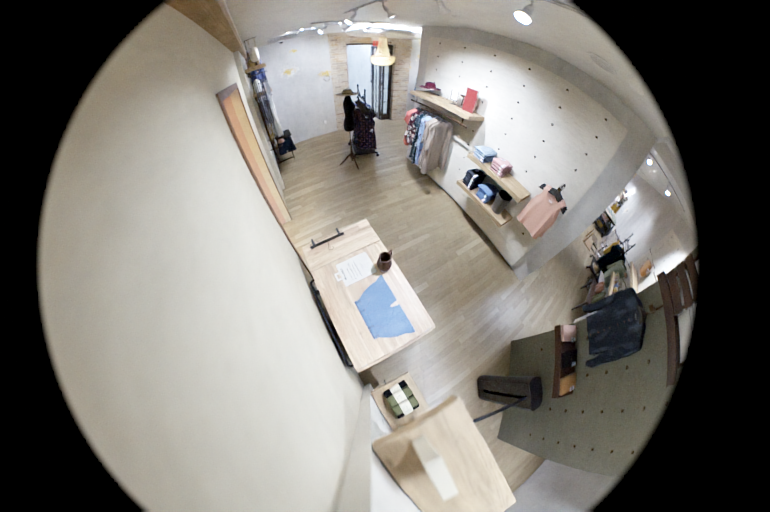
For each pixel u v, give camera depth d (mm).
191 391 126
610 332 494
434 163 2782
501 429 1458
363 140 3426
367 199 3280
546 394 1072
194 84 251
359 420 756
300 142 4507
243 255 511
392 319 1450
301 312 972
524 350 1734
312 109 3863
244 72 1321
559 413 768
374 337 1386
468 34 945
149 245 140
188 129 265
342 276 1626
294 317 793
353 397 1041
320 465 255
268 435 205
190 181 281
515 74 928
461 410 455
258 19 488
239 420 173
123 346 59
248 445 150
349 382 1220
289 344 568
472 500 240
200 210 314
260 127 2129
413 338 1383
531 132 1274
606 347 493
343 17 1030
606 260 1944
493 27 527
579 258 2710
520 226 2101
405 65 3482
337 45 2464
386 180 3538
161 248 166
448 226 3000
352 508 154
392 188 3423
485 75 1263
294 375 468
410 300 1525
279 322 582
